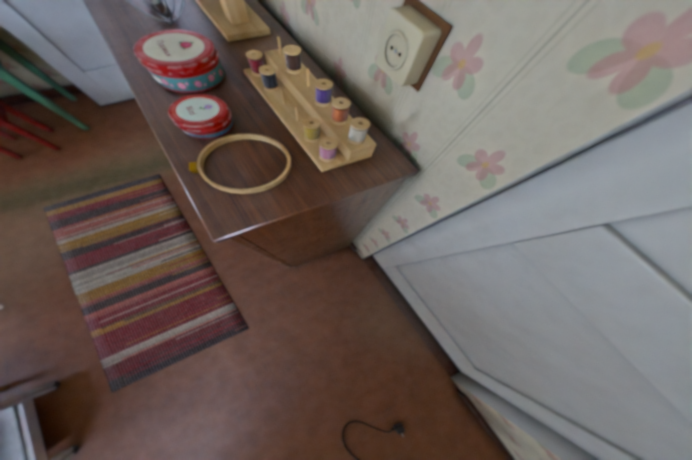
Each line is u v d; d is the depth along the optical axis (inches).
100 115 60.36
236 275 47.46
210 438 37.42
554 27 7.32
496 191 14.13
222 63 18.61
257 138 15.77
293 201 14.33
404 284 42.93
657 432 15.52
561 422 23.97
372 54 14.52
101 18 19.63
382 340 44.82
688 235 9.28
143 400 38.64
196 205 13.76
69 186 52.20
